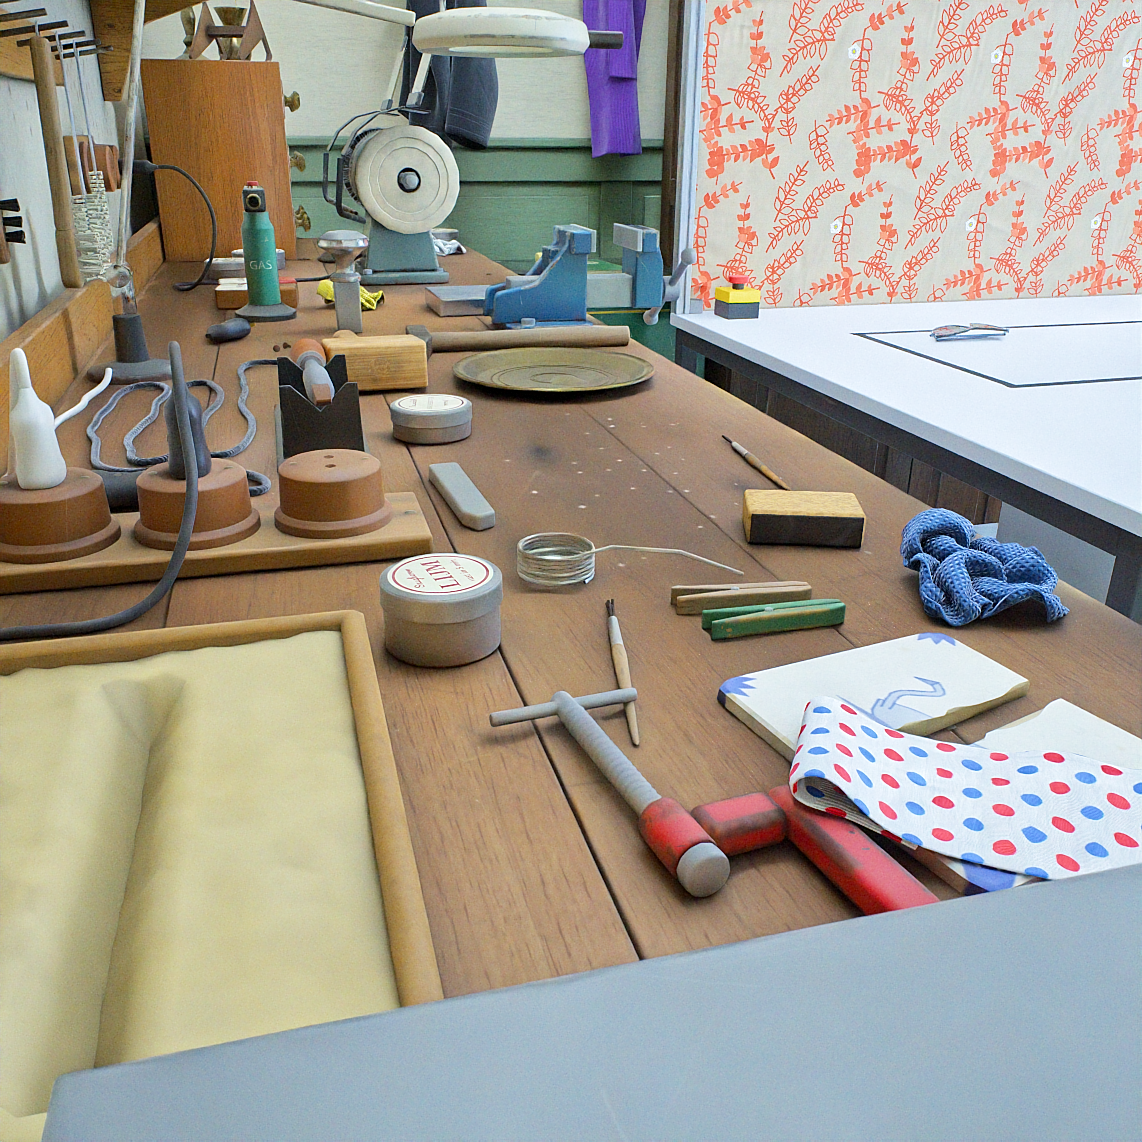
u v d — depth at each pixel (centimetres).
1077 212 230.4
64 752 34.9
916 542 56.9
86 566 56.1
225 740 36.1
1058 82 217.4
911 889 32.2
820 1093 10.9
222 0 224.4
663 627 52.6
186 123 187.4
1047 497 115.0
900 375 158.5
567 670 48.3
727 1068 11.1
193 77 185.0
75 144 110.9
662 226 264.3
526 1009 11.9
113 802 34.9
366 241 124.8
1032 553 55.6
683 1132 10.4
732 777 40.4
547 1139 10.3
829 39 200.8
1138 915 13.4
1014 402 143.0
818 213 213.6
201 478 58.3
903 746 40.2
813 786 36.9
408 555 60.6
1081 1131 10.5
